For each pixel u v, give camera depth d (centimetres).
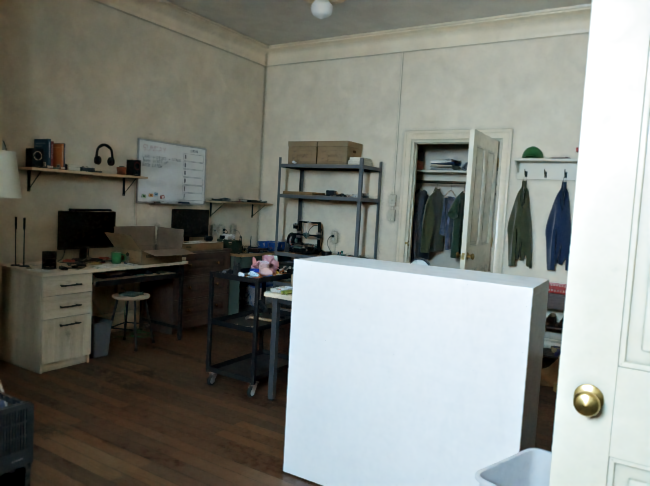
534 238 525.1
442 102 568.5
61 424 316.8
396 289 240.0
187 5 540.3
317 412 263.4
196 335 533.4
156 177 556.4
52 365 409.0
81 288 419.5
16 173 300.2
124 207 528.3
